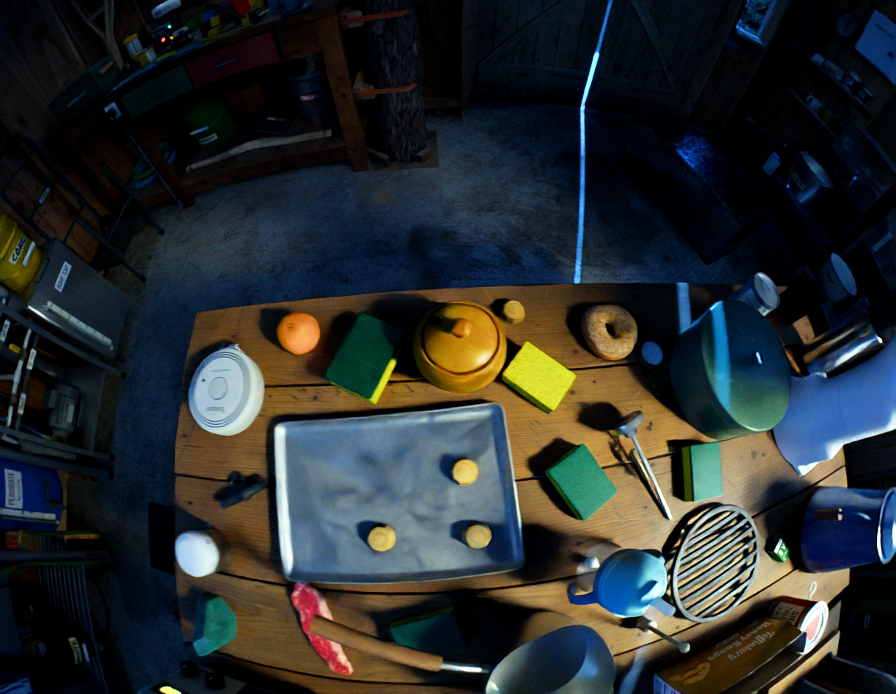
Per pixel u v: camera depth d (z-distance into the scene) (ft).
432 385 1.481
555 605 1.115
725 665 0.732
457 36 4.909
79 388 3.390
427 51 5.186
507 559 1.191
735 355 1.220
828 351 1.247
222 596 1.076
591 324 1.502
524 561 1.154
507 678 0.967
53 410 2.720
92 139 3.895
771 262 4.886
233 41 2.732
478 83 5.975
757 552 1.065
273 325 1.591
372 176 5.373
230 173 4.887
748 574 1.071
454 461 1.331
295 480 1.302
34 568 2.028
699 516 1.190
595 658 0.925
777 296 1.390
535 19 4.510
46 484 2.206
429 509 1.272
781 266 4.867
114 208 4.676
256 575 1.136
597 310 1.536
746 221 3.714
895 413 0.624
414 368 1.510
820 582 0.949
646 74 5.384
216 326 1.591
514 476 1.334
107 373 3.992
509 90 6.148
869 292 3.471
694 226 4.665
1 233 1.577
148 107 3.119
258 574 1.139
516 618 1.075
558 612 1.102
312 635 1.021
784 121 4.484
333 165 5.531
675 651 0.963
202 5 3.160
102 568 2.748
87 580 2.591
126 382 3.946
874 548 0.574
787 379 1.175
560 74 5.648
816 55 2.522
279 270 4.651
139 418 3.742
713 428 1.272
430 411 1.387
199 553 0.987
